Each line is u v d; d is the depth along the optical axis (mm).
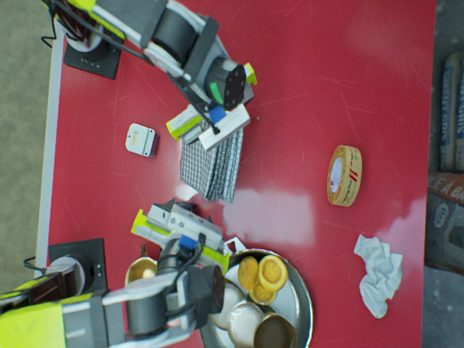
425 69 878
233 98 499
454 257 1220
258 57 878
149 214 573
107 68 862
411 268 861
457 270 1242
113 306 427
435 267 1451
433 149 1675
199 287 452
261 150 871
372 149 871
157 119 873
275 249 863
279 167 869
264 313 812
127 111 874
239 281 808
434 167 1672
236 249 816
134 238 863
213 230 513
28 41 1690
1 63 1687
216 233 511
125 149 871
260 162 870
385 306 844
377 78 877
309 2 883
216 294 481
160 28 440
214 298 470
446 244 1263
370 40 880
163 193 867
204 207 866
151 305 426
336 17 882
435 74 1687
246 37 880
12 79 1684
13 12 1694
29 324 408
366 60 878
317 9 882
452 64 1601
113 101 874
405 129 873
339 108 874
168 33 437
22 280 1653
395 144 871
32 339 407
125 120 873
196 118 608
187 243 533
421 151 871
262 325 768
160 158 870
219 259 599
